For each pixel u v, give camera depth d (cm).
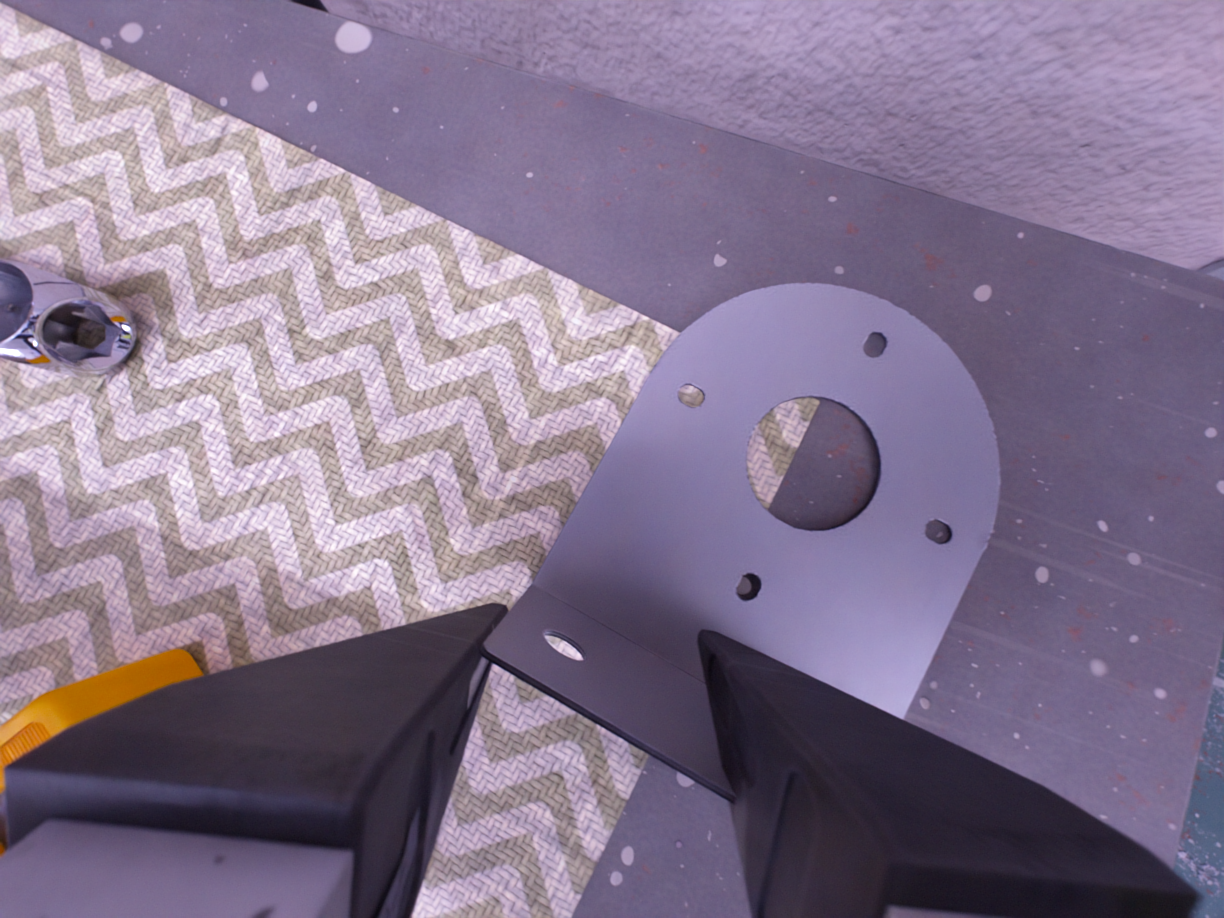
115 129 12.9
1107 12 11.9
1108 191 16.4
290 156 12.7
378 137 12.8
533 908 10.5
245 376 12.0
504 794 10.8
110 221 12.6
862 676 10.9
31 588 11.6
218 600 11.4
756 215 12.3
